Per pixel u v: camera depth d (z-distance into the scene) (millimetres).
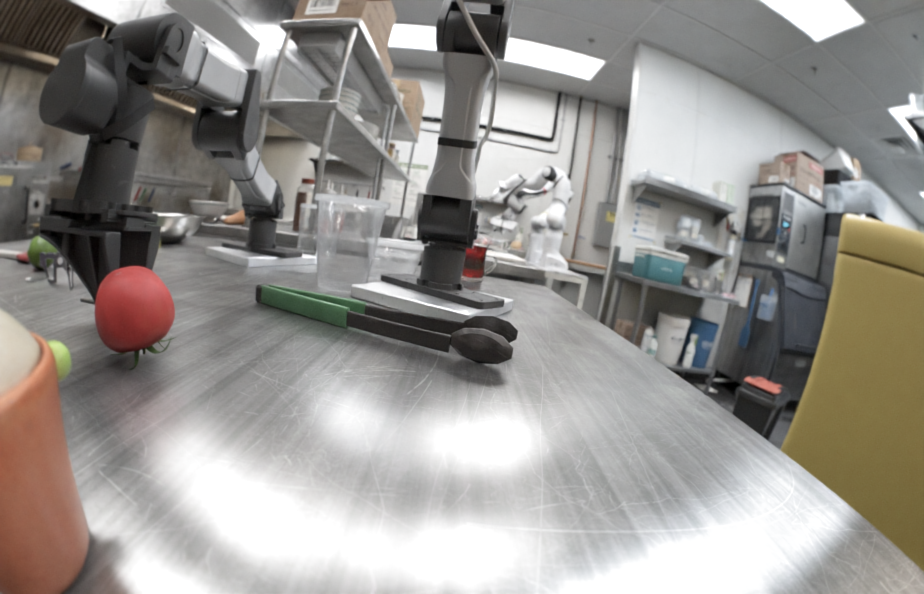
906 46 784
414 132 2596
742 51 2159
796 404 2636
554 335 488
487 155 4549
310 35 1050
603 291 3196
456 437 201
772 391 1557
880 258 612
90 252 182
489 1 364
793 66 1968
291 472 141
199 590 69
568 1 2334
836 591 72
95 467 91
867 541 94
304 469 145
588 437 221
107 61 138
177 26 187
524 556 119
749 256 2933
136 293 165
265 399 195
